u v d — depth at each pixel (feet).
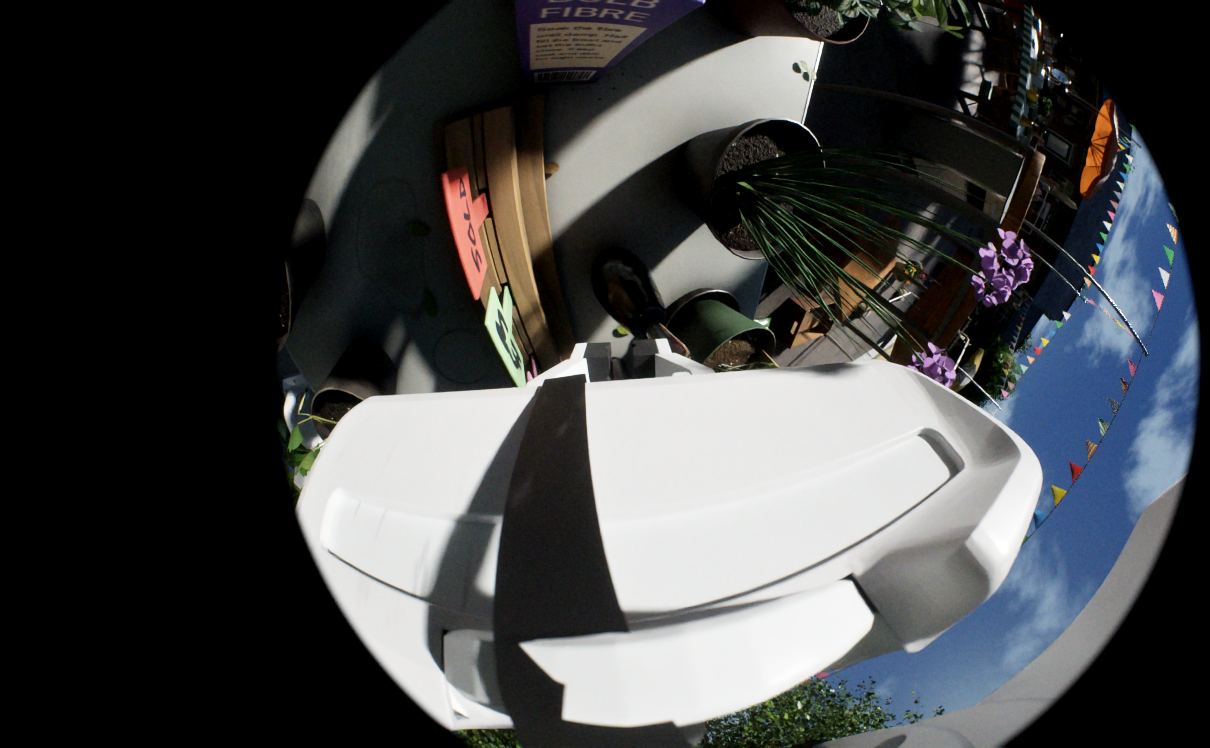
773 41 0.497
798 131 0.577
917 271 9.064
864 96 2.952
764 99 0.686
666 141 0.654
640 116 0.549
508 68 0.219
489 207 0.378
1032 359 12.703
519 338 0.618
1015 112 1.913
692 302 1.176
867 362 0.297
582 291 0.843
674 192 0.804
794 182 0.592
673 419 0.170
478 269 0.296
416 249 0.348
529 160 0.426
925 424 0.193
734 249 0.781
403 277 0.350
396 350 0.416
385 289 0.309
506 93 0.272
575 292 0.827
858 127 3.460
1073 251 13.400
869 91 1.808
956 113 1.278
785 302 5.961
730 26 0.394
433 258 0.408
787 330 6.262
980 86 3.684
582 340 0.972
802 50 0.556
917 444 0.181
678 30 0.369
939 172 3.541
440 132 0.199
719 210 0.645
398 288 0.349
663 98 0.538
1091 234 10.738
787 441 0.164
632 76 0.438
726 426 0.171
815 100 2.722
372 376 0.286
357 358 0.239
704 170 0.571
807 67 0.619
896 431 0.182
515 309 0.563
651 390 0.194
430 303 0.458
